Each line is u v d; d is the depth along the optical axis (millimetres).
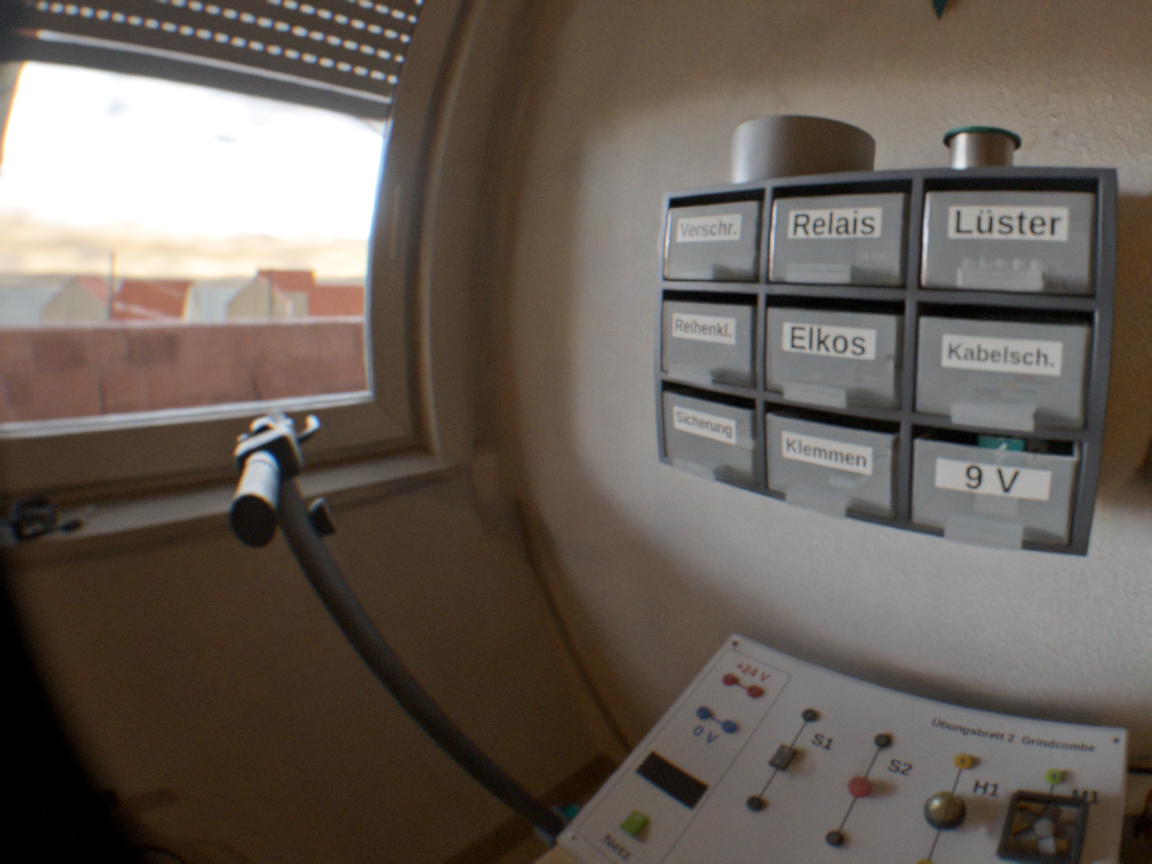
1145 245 347
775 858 179
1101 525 357
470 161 539
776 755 268
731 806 216
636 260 504
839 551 427
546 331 577
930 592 400
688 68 484
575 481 564
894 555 410
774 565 451
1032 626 372
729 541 469
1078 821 206
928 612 401
